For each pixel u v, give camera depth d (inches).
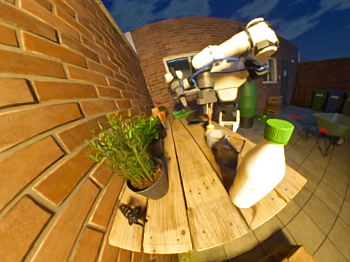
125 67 21.31
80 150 5.77
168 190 8.69
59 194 2.48
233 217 4.12
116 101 14.65
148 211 6.69
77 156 5.24
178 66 104.28
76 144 5.44
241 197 3.93
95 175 6.68
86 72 6.85
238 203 4.37
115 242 3.63
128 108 19.90
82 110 6.70
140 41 37.95
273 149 2.15
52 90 2.87
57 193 2.37
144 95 40.41
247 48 5.12
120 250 4.00
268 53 4.10
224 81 15.13
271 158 2.20
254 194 2.97
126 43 24.28
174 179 9.96
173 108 67.37
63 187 3.00
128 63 24.45
